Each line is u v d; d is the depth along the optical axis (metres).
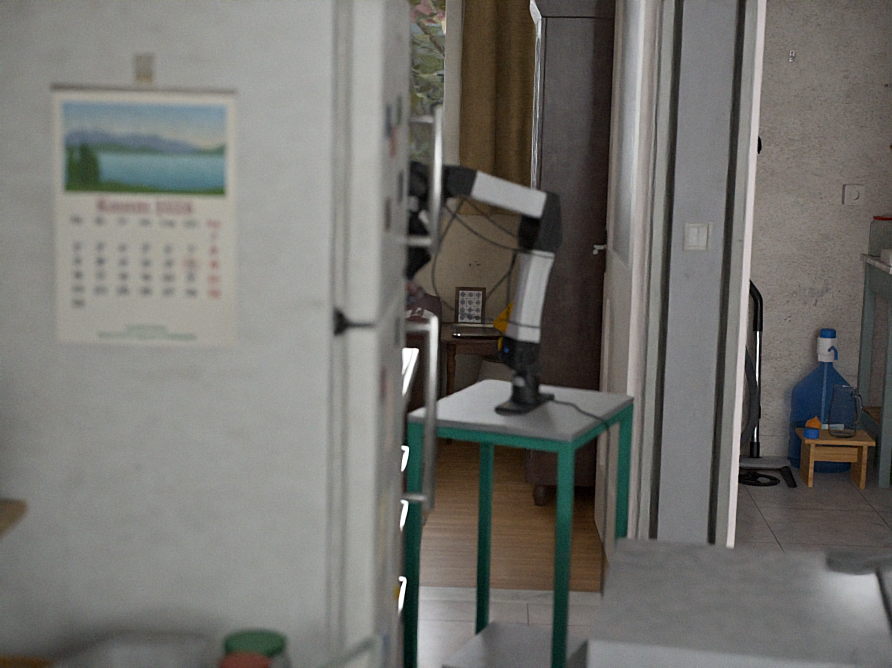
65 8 1.952
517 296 3.256
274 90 1.959
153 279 2.001
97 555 2.073
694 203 4.430
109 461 2.050
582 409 3.272
